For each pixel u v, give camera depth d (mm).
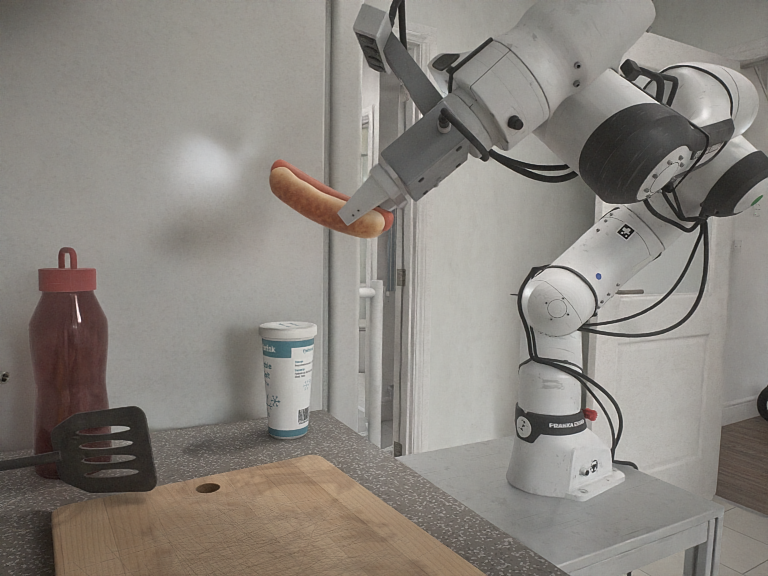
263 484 503
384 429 3447
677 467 2334
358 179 834
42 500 496
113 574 358
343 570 369
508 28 2453
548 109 478
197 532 415
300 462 556
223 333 751
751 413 3751
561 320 852
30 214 629
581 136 510
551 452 936
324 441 669
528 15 471
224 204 738
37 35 617
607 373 2077
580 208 2768
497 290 2538
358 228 502
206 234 729
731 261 2457
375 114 3487
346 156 820
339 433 698
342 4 798
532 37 458
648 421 2219
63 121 637
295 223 789
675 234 884
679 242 2241
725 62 2275
